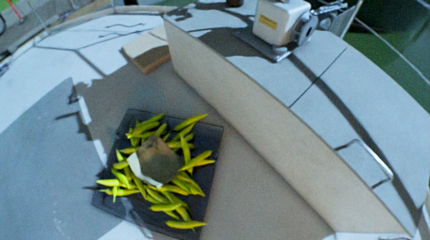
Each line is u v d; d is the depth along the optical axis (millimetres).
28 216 548
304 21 438
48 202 597
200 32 578
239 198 641
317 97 429
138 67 1003
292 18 420
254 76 466
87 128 799
